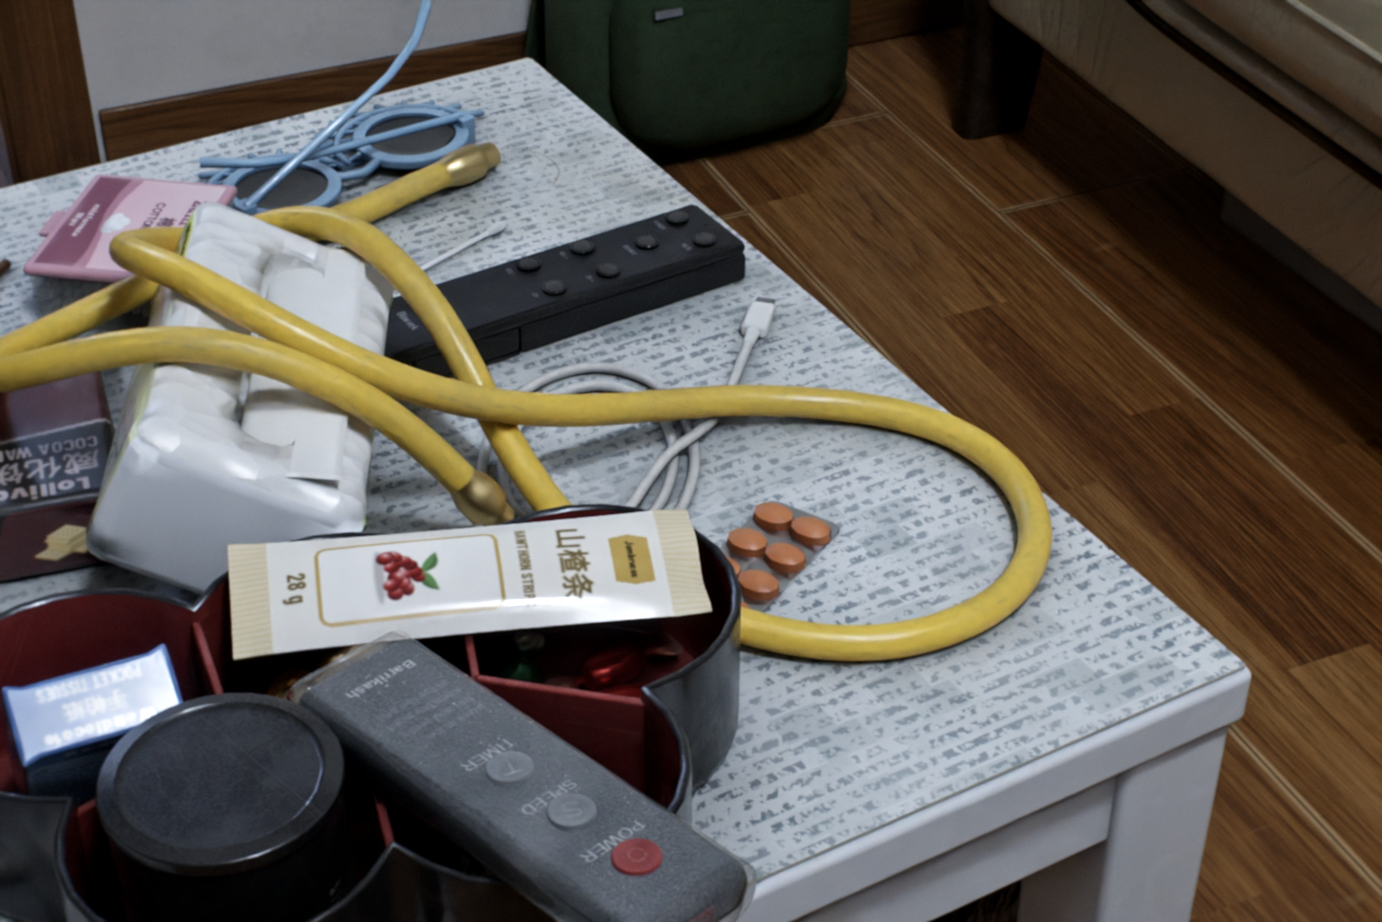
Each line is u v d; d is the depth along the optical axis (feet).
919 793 2.356
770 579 2.613
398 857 2.044
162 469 2.389
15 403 2.734
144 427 2.388
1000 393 5.562
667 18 6.087
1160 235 6.190
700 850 1.952
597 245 3.139
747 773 2.379
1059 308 5.883
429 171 3.342
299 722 2.084
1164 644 2.551
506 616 2.302
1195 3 5.136
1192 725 2.514
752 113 6.376
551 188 3.399
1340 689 4.682
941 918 3.043
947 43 7.162
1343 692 4.675
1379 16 4.519
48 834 2.110
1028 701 2.473
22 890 2.162
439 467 2.572
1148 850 2.627
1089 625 2.578
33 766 2.099
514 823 1.986
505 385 2.969
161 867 1.948
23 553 2.601
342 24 6.378
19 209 3.341
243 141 3.509
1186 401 5.537
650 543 2.378
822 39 6.342
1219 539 5.091
